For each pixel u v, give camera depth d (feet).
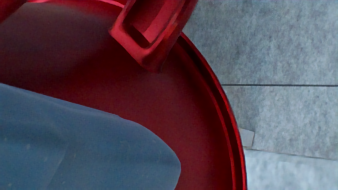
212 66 5.510
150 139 0.301
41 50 0.387
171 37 0.444
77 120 0.253
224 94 0.481
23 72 0.359
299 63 4.738
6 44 0.370
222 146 0.482
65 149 0.212
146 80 0.445
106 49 0.438
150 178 0.294
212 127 0.479
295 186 0.964
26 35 0.392
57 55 0.394
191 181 0.445
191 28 5.837
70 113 0.255
